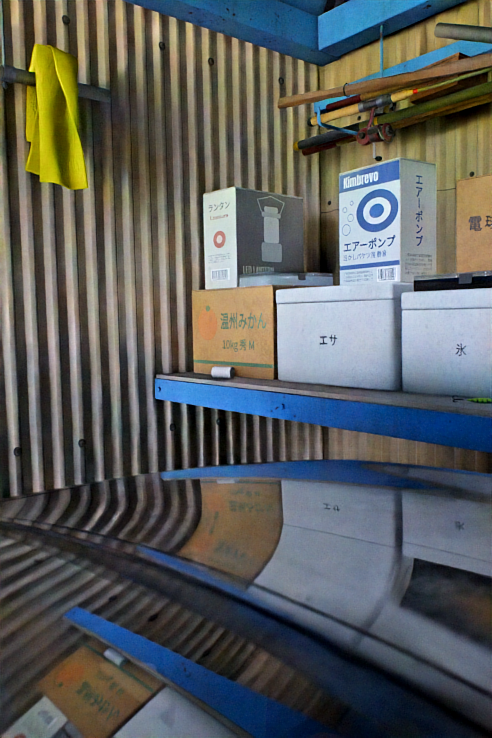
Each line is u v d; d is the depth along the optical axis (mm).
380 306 1476
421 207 1508
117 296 1948
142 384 2035
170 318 2070
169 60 2047
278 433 2421
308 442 2501
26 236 1765
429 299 1375
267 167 2306
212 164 2150
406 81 1716
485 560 613
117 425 1965
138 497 911
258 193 1961
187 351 2118
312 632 431
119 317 1973
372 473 1026
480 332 1292
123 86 1932
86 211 1882
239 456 2303
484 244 1487
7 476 1774
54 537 649
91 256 1888
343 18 2204
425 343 1389
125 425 2002
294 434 2460
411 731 304
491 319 1273
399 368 1477
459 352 1330
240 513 794
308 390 1525
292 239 2070
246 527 733
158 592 449
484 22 1946
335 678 353
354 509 796
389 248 1499
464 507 801
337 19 2224
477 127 1995
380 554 633
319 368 1642
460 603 519
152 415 2045
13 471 1772
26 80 1631
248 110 2256
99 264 1923
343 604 506
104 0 1877
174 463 2104
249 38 2189
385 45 2235
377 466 1074
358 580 566
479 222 1492
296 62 2398
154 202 2035
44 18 1767
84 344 1903
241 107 2218
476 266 1505
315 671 355
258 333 1828
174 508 833
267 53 2283
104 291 1937
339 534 698
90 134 1867
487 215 1477
